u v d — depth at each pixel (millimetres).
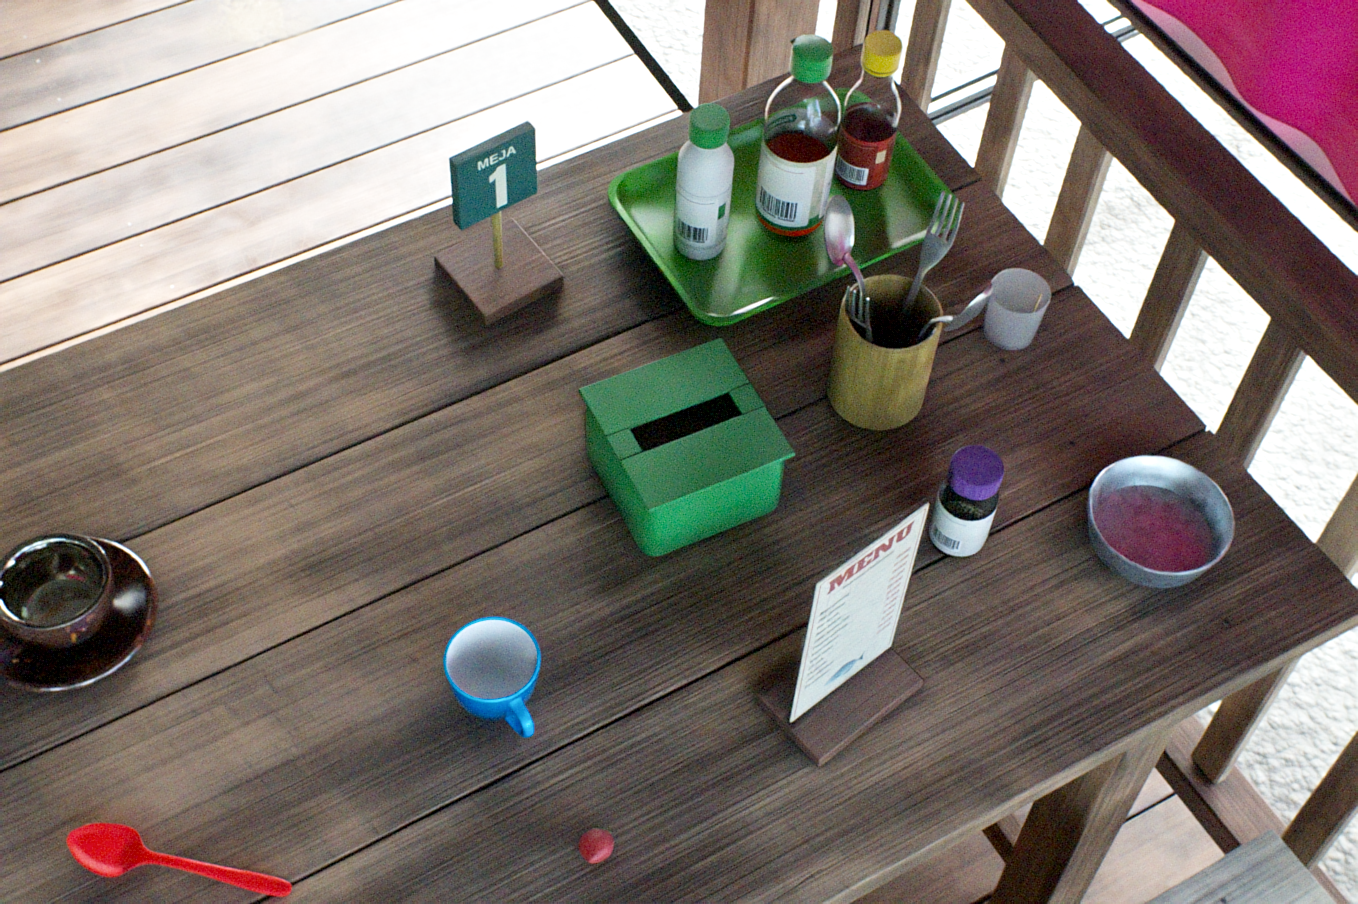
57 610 1411
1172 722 1431
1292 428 2500
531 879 1318
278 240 2615
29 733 1368
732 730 1389
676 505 1419
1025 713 1408
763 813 1353
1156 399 1582
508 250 1628
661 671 1415
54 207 2630
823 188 1611
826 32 2898
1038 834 1839
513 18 2888
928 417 1562
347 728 1378
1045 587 1472
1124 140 1691
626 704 1398
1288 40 1675
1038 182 2736
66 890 1302
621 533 1484
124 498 1484
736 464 1429
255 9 2870
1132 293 2623
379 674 1404
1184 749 2068
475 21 2880
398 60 2825
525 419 1544
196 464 1505
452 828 1337
